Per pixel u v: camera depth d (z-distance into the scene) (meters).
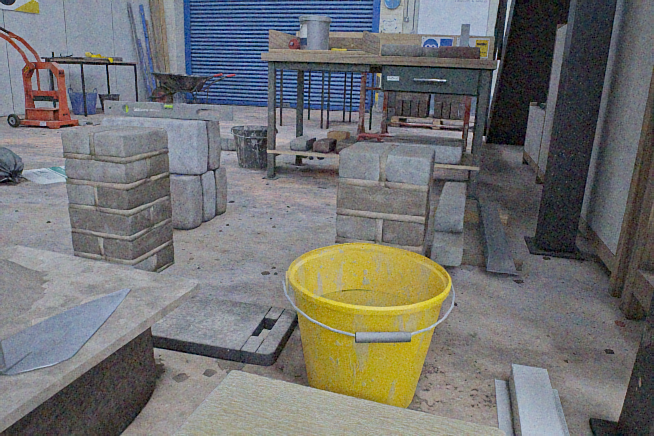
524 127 4.770
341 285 1.066
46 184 2.594
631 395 0.803
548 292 1.481
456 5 8.083
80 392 0.712
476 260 1.670
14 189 2.462
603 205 1.645
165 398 0.930
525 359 1.112
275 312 1.220
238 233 1.919
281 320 1.182
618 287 1.450
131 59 8.432
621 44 1.611
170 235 1.549
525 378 0.958
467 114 3.777
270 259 1.663
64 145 1.330
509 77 4.087
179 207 1.906
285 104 9.248
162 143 1.450
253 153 3.202
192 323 1.148
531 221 2.253
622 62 1.585
